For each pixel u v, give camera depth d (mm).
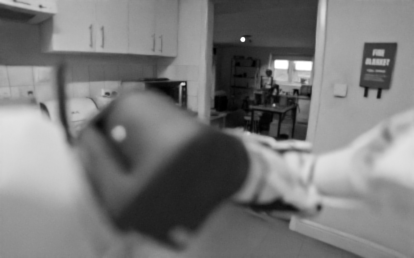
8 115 159
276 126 4423
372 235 1384
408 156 131
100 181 150
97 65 1851
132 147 173
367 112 1310
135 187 133
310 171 303
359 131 1358
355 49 1292
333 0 1313
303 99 5449
